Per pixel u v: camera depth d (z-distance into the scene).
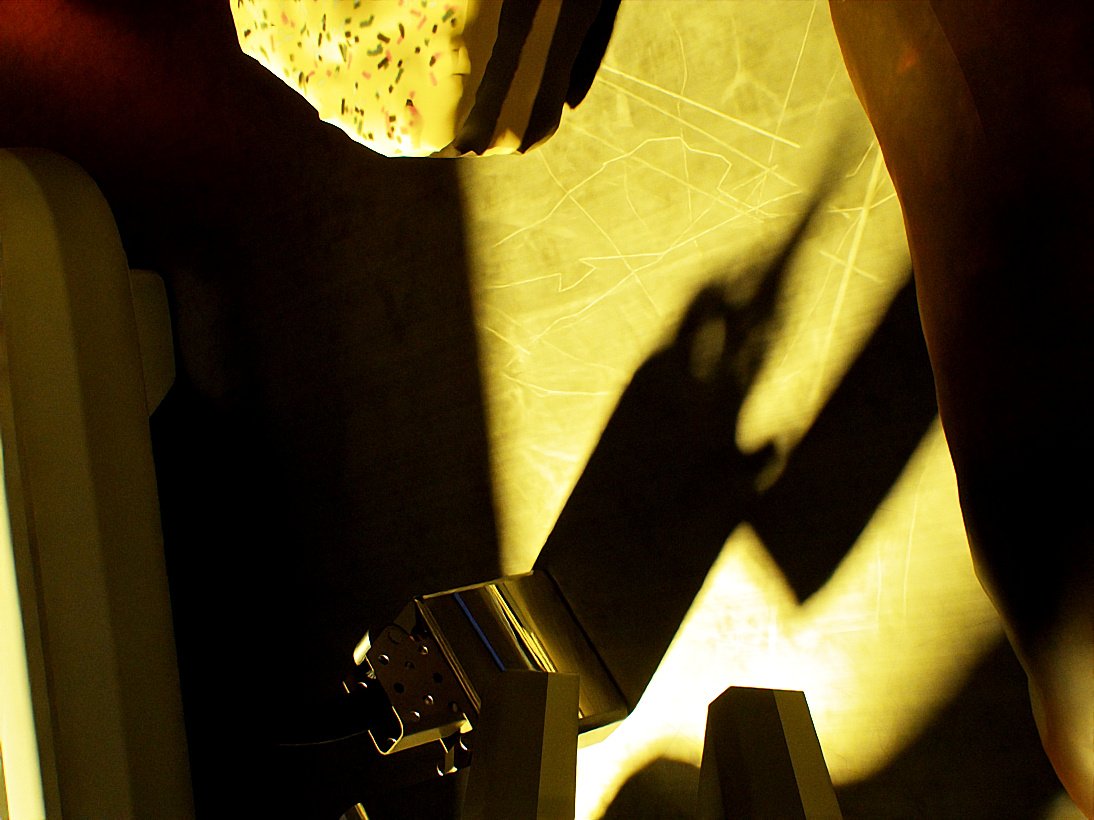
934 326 0.192
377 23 0.294
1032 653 0.185
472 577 0.351
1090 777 0.185
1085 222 0.175
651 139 0.303
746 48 0.285
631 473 0.314
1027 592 0.182
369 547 0.377
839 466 0.278
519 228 0.331
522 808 0.122
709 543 0.301
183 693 0.445
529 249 0.330
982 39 0.182
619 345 0.313
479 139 0.303
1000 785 0.260
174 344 0.433
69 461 0.372
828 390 0.278
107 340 0.381
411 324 0.359
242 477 0.414
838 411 0.277
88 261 0.381
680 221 0.299
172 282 0.432
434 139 0.292
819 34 0.273
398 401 0.365
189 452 0.432
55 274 0.374
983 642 0.260
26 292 0.368
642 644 0.315
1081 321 0.175
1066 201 0.176
